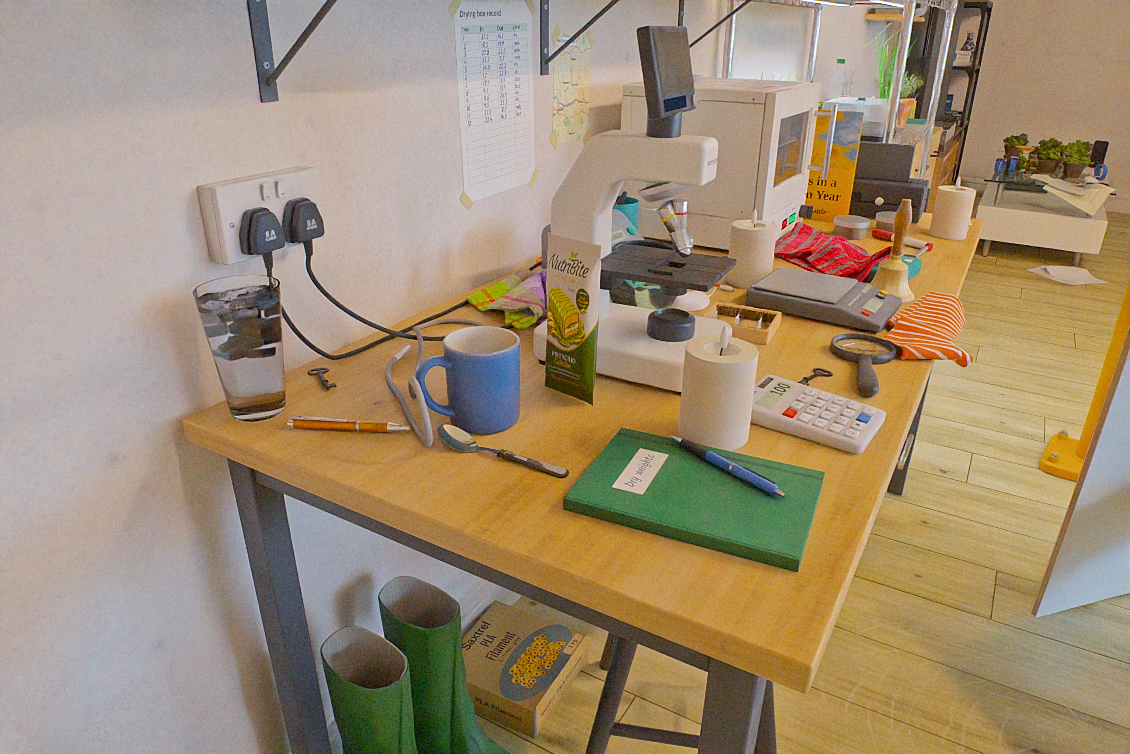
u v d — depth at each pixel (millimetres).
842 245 1407
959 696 1437
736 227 1253
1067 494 2068
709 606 581
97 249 745
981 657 1527
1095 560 1601
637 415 864
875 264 1324
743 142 1375
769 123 1341
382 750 1053
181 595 924
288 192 889
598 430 832
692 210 1473
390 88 1036
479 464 766
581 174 914
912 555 1828
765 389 884
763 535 641
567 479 742
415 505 700
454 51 1130
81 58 691
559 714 1401
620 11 1525
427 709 1184
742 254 1259
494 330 846
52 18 662
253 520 883
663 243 1124
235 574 992
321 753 1069
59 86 680
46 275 709
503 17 1209
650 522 660
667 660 1523
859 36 3427
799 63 2692
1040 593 1608
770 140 1350
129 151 750
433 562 1390
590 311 837
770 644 545
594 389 925
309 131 936
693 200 1465
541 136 1382
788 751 1328
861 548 657
